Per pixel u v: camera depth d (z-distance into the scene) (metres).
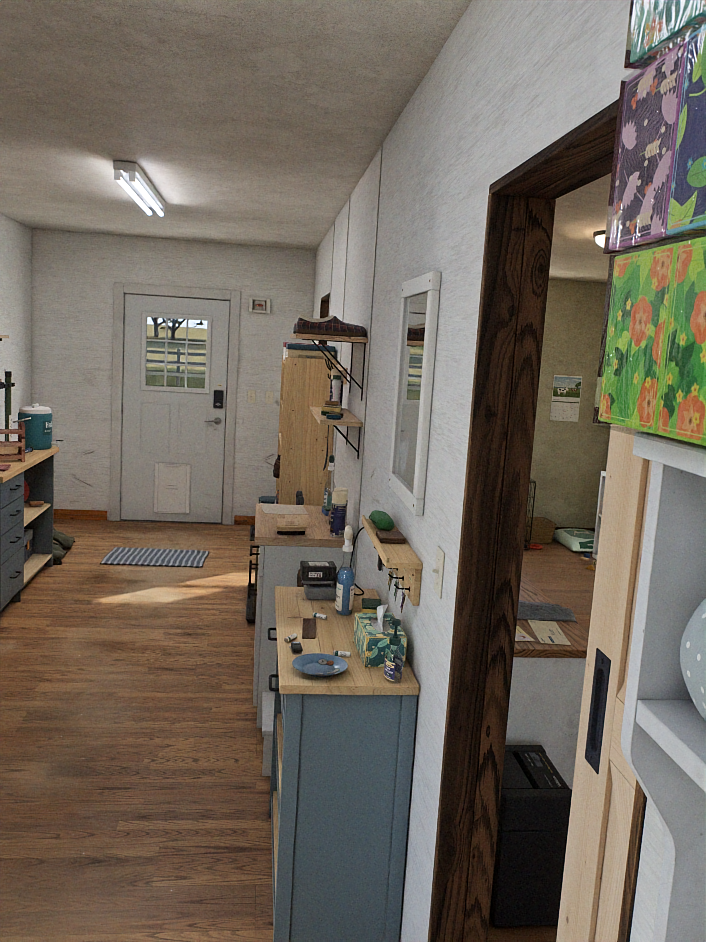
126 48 2.411
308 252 7.414
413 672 2.272
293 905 2.236
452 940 1.933
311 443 4.945
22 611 5.038
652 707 0.552
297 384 4.882
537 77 1.431
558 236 4.948
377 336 3.266
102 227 6.736
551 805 2.470
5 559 4.791
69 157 4.021
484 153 1.762
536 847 2.485
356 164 3.777
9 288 6.562
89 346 7.320
